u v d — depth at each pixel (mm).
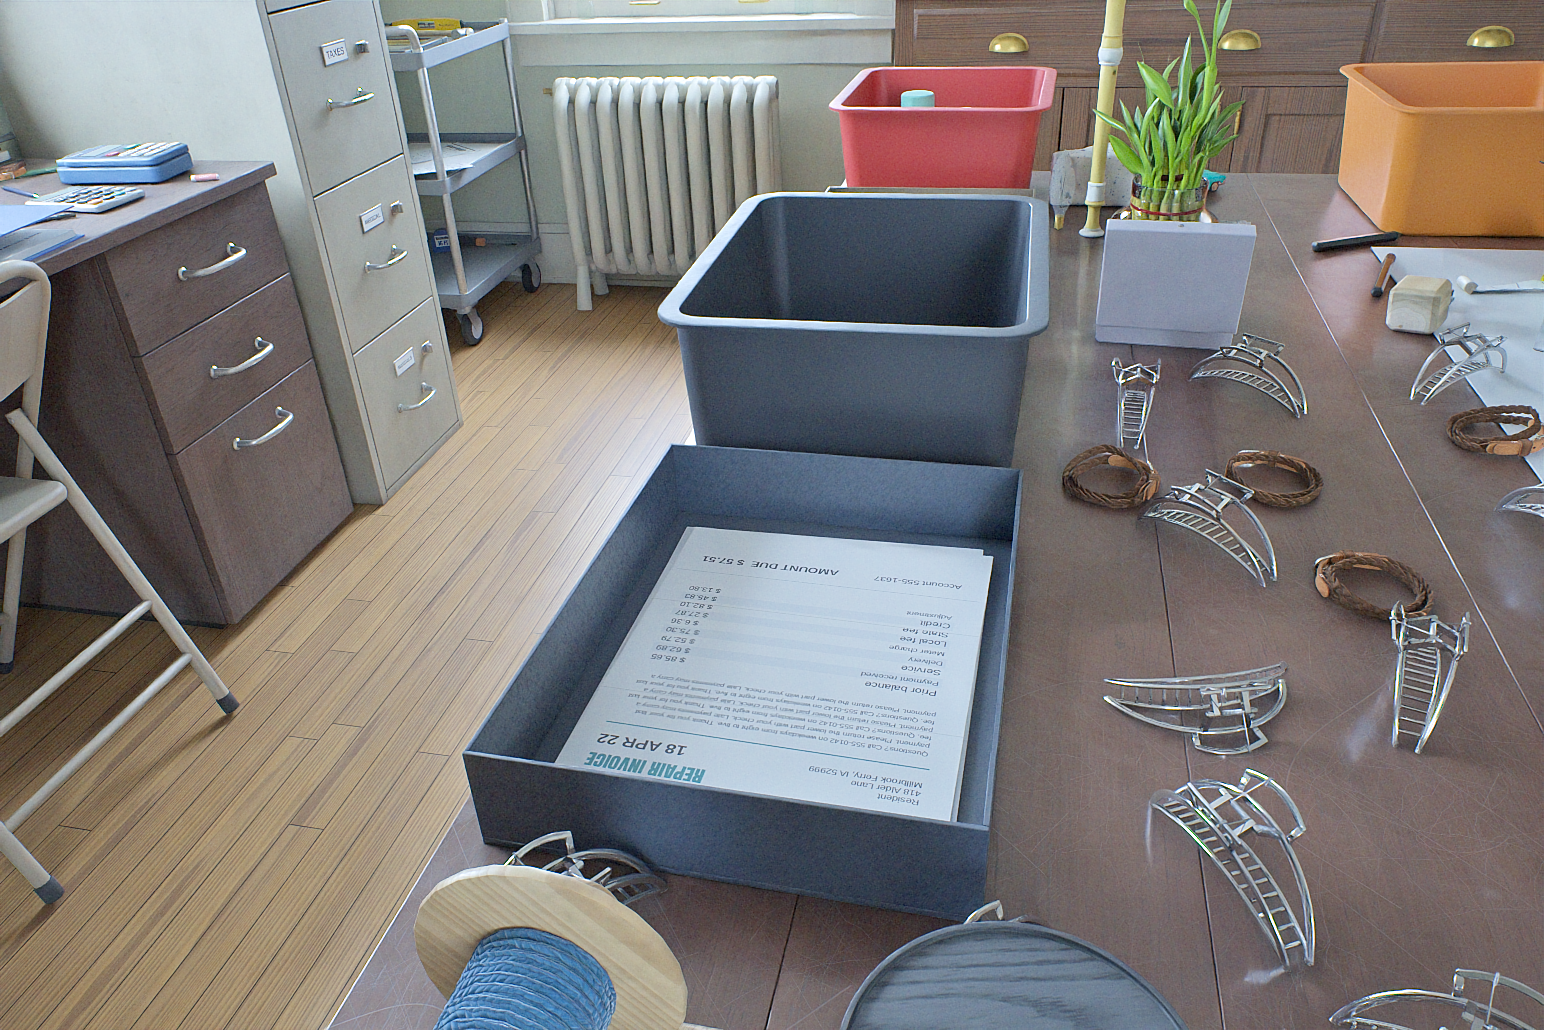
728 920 534
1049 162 2679
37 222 1704
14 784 1737
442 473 2552
